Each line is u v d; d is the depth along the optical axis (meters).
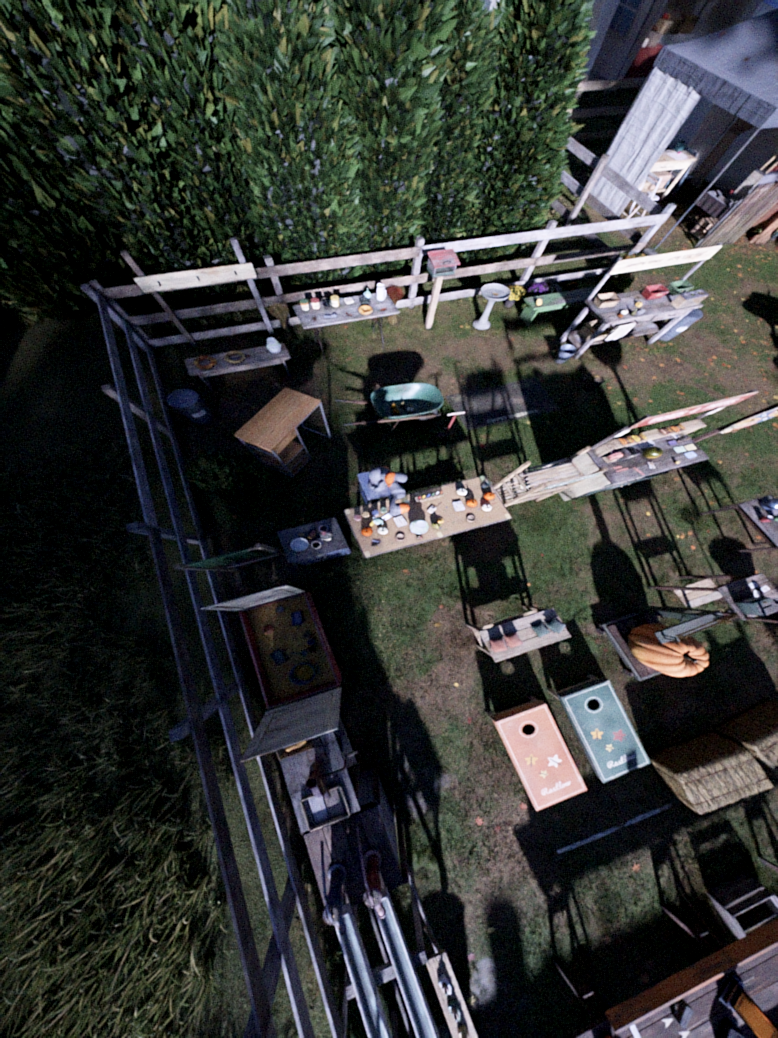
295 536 3.088
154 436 3.666
